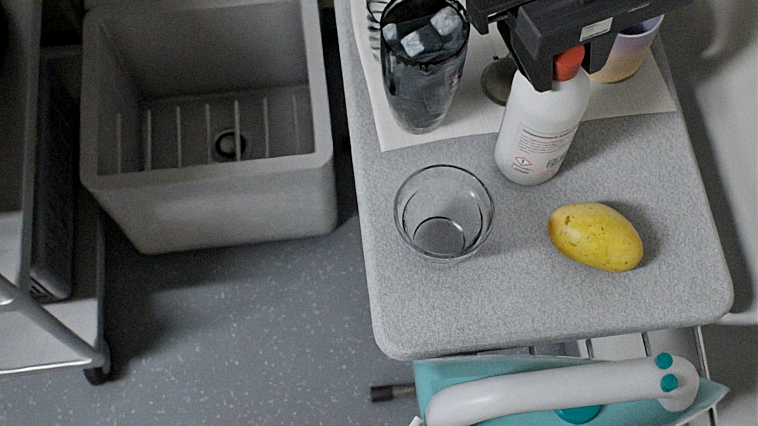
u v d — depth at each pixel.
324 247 1.715
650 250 0.806
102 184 1.410
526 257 0.801
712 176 0.915
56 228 1.469
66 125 1.593
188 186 1.433
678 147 0.850
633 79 0.879
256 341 1.637
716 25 0.867
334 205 1.625
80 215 1.569
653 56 0.891
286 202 1.547
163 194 1.449
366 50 0.886
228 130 1.780
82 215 1.570
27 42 1.289
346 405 1.593
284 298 1.672
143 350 1.626
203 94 1.808
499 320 0.777
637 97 0.871
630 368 0.638
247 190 1.478
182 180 1.416
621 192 0.829
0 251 1.181
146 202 1.469
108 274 1.684
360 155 0.840
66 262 1.508
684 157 0.846
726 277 0.798
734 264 0.886
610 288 0.791
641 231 0.814
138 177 1.416
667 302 0.787
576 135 0.853
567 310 0.782
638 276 0.796
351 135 0.856
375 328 0.777
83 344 1.388
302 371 1.617
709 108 0.904
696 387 0.659
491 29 0.900
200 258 1.701
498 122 0.856
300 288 1.681
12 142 1.247
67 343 1.341
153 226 1.569
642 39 0.797
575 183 0.832
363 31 0.895
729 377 0.928
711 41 0.883
